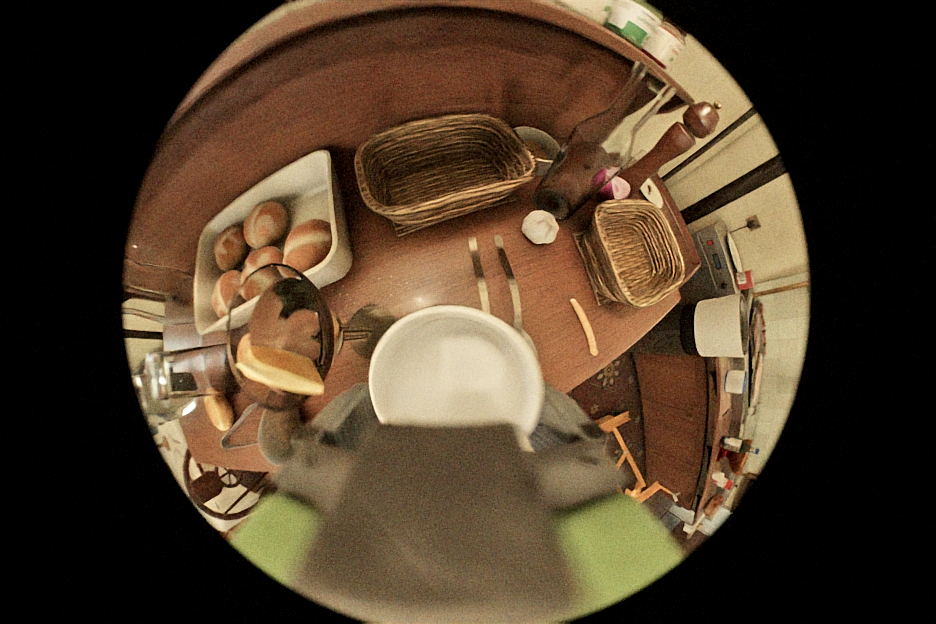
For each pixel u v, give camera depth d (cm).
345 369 21.4
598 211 21.1
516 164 24.2
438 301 24.3
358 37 8.1
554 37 11.4
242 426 16.3
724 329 32.5
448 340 15.4
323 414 6.1
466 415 12.6
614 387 116.3
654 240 27.4
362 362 21.8
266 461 15.9
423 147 24.8
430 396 13.5
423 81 16.5
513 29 10.6
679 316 53.9
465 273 25.3
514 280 23.5
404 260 24.7
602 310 26.7
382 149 22.0
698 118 9.7
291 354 6.1
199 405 14.3
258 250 17.5
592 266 25.3
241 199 16.8
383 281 23.9
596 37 6.3
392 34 9.1
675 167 62.3
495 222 27.1
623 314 27.1
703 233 59.9
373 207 17.9
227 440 14.7
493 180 27.9
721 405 36.2
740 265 50.2
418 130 22.1
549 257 27.1
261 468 15.2
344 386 20.9
